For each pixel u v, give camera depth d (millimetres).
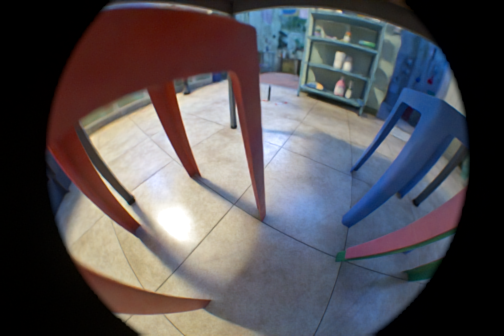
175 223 353
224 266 277
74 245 154
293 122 948
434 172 562
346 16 751
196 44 64
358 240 318
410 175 188
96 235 230
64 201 248
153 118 978
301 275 261
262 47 3619
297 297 216
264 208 357
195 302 141
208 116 975
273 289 236
